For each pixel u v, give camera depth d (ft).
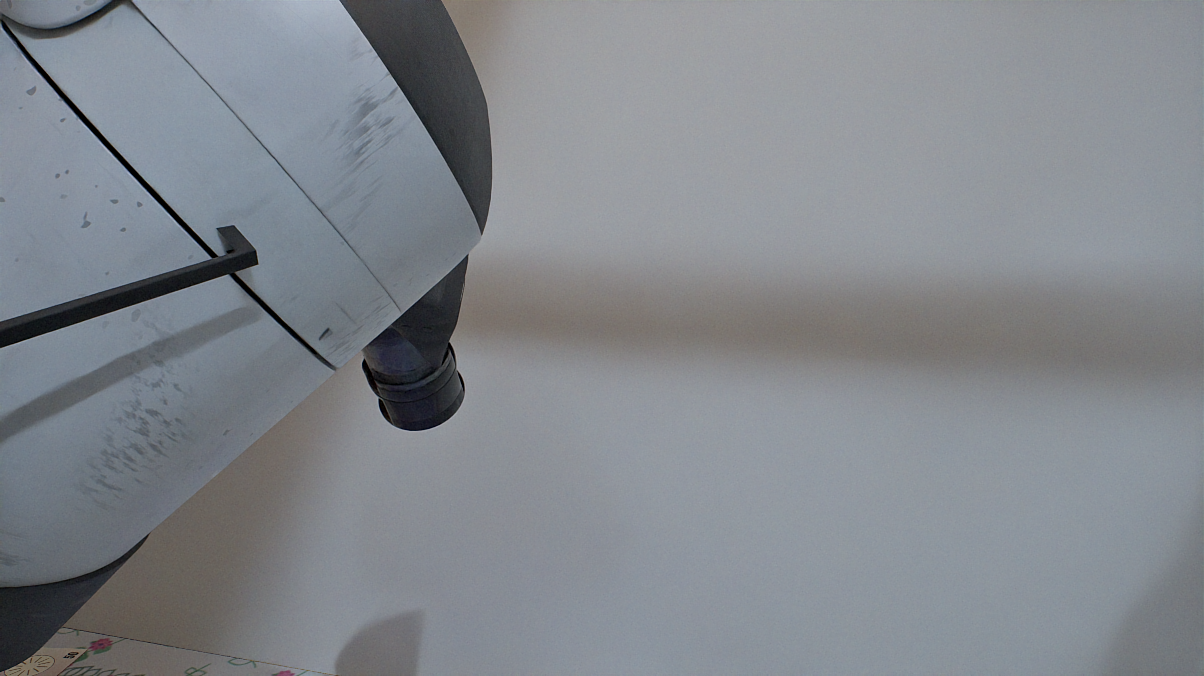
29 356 0.478
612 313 2.262
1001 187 1.965
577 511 2.389
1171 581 2.015
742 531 2.272
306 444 2.587
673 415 2.267
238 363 0.545
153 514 0.588
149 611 2.868
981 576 2.129
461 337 2.390
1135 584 2.038
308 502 2.622
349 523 2.596
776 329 2.156
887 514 2.164
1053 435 2.028
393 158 0.544
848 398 2.139
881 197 2.037
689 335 2.218
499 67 2.227
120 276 0.488
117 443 0.520
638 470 2.320
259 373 0.562
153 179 0.488
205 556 2.765
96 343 0.491
